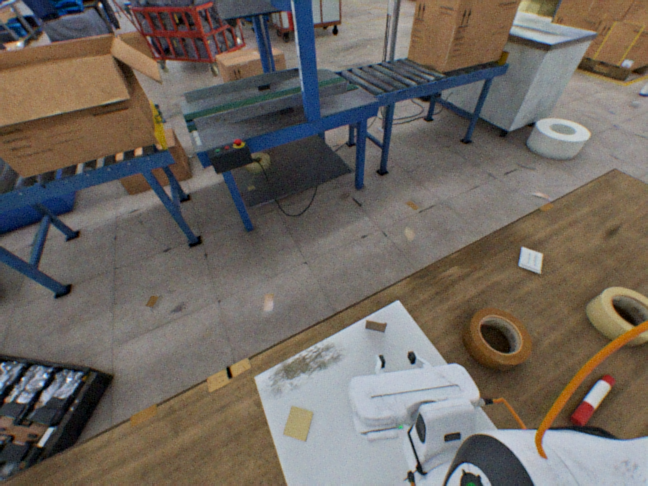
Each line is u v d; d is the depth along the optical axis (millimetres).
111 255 1736
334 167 1964
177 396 511
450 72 1866
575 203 805
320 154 2086
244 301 1476
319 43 4808
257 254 1688
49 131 1102
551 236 726
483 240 727
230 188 1526
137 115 1211
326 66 3962
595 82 3209
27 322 1446
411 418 388
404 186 2059
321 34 5233
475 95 2481
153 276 1612
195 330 1378
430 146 2412
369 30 5278
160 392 1194
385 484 417
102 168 1220
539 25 2157
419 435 315
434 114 2805
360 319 597
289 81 1852
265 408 492
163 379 1229
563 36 1929
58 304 1513
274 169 1982
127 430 478
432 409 306
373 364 534
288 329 1361
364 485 417
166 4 3377
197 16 3313
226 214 1942
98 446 463
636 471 217
